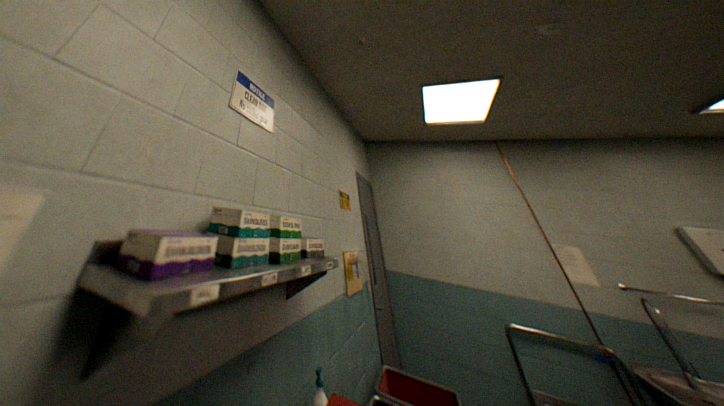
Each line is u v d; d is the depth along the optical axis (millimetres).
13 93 476
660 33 1495
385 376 1803
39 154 486
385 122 3235
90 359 468
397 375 1795
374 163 3811
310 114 2011
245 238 721
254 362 829
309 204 1544
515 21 1551
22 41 508
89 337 482
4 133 451
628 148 2710
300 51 2108
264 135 1275
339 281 1650
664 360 1964
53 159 503
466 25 1629
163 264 491
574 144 2923
